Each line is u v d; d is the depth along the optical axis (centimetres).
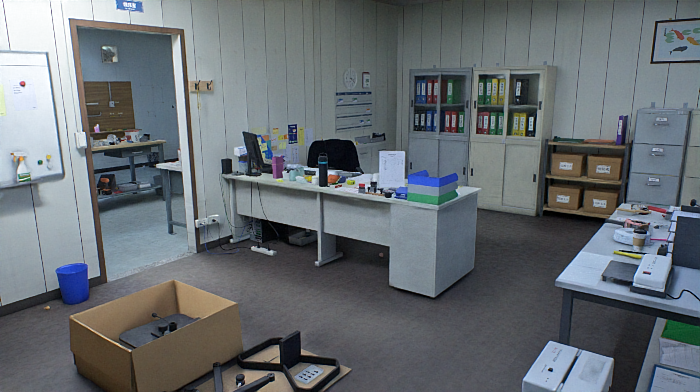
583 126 602.1
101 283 413.1
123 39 952.5
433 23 692.9
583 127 602.3
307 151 601.0
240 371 284.6
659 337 281.9
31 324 344.6
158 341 254.3
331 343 315.7
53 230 378.0
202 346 276.3
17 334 330.8
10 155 347.6
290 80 562.4
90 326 289.8
